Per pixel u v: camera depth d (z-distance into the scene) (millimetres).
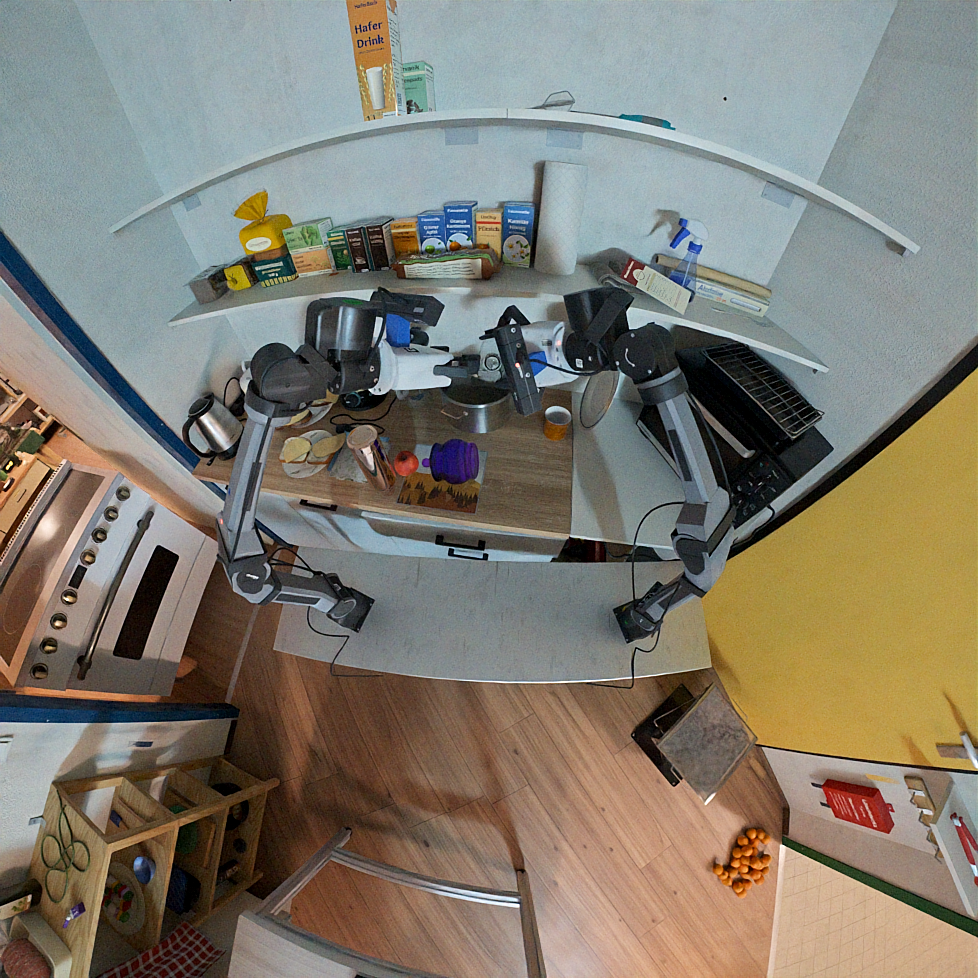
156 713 682
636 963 520
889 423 438
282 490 879
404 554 1303
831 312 486
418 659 665
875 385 447
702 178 459
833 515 626
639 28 239
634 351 315
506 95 394
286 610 707
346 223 670
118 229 412
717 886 680
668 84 315
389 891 744
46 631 486
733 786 947
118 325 529
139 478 1173
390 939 608
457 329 964
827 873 571
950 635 319
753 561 957
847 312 449
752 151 370
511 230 608
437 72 356
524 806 993
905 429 401
